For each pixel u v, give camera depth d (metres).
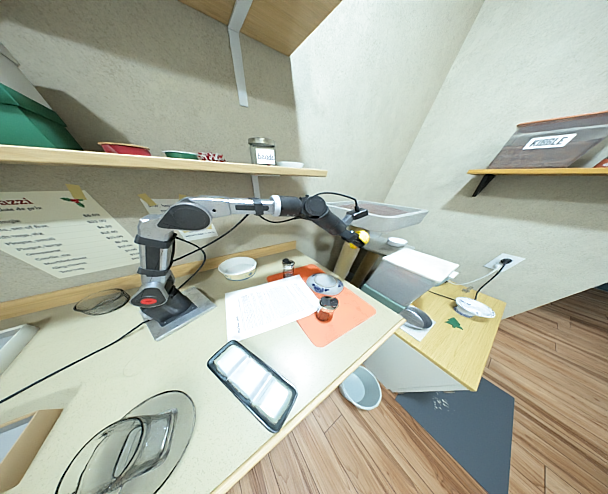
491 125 0.589
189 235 0.503
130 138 0.314
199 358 0.322
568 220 0.540
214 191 0.458
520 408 0.715
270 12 0.260
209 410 0.251
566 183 0.517
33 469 0.197
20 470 0.191
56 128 0.220
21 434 0.202
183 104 0.321
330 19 0.352
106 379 0.284
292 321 0.410
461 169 0.695
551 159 0.458
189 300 0.437
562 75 0.459
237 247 0.639
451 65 0.605
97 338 0.353
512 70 0.516
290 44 0.321
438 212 0.822
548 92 0.484
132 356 0.321
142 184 0.367
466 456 0.581
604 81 0.421
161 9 0.247
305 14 0.261
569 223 0.541
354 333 0.387
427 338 0.550
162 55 0.273
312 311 0.438
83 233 0.368
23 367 0.297
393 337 0.586
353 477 0.534
